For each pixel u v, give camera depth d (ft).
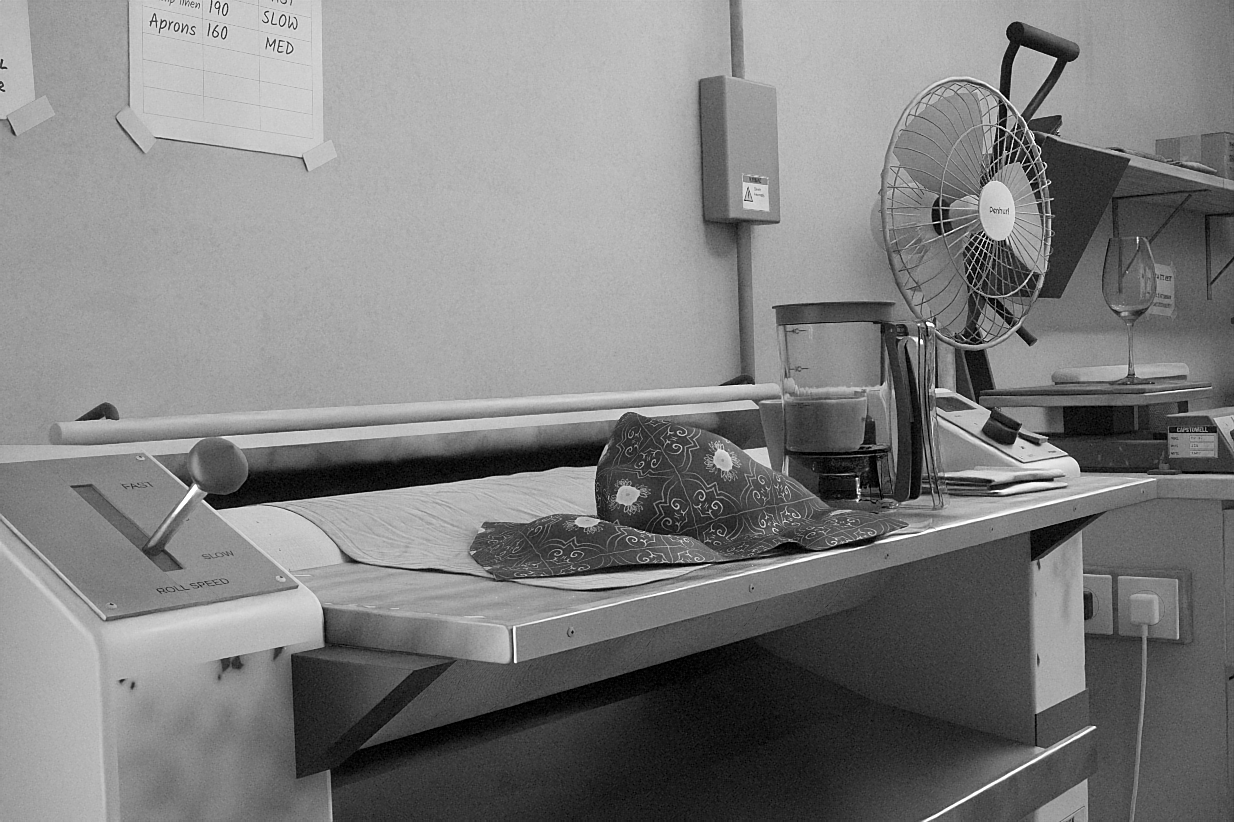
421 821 4.466
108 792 2.663
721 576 3.327
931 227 7.041
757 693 5.965
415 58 5.815
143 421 3.904
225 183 5.117
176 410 4.955
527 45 6.318
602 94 6.701
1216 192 11.334
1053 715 5.874
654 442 3.880
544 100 6.398
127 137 4.821
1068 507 4.798
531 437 5.216
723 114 7.195
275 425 4.229
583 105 6.598
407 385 5.763
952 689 5.951
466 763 4.880
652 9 6.994
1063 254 8.490
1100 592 7.344
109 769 2.664
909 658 6.056
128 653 2.693
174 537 3.039
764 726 5.669
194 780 2.797
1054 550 5.907
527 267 6.302
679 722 5.541
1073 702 6.031
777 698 5.959
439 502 4.224
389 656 2.919
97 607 2.717
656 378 6.983
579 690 5.593
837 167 8.282
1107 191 8.497
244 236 5.177
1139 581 7.230
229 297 5.125
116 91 4.791
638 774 5.065
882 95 8.690
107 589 2.782
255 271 5.212
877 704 6.106
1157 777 7.354
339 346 5.502
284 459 4.384
